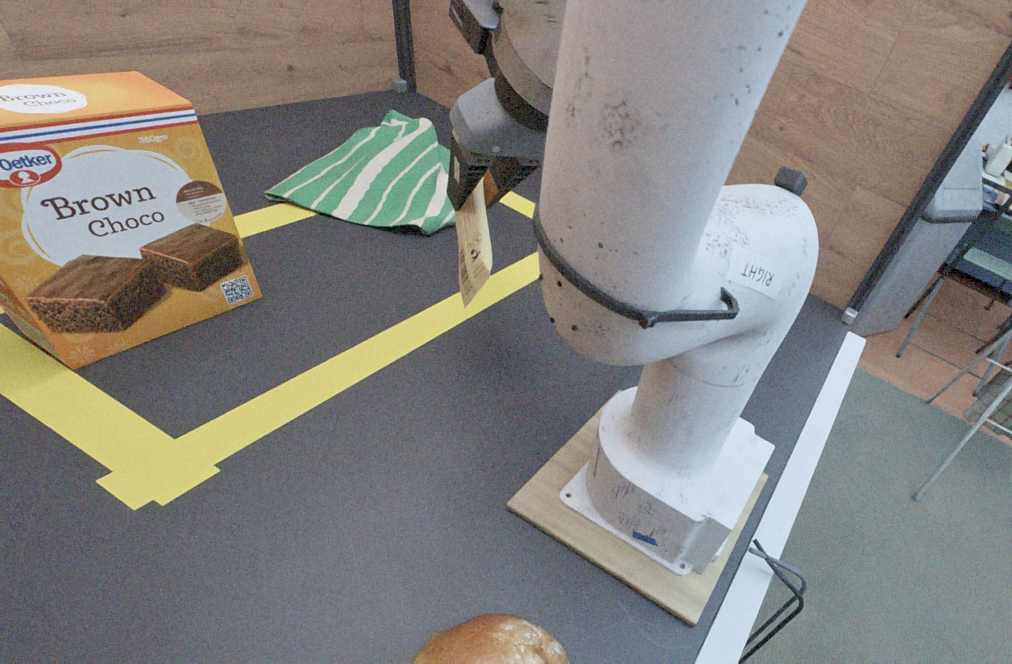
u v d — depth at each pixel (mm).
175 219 416
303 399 448
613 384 566
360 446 433
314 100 819
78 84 362
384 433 447
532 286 645
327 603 347
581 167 172
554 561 411
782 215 265
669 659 384
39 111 330
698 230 178
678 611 402
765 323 293
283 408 437
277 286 529
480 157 408
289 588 347
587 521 433
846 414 2010
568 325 226
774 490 531
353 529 385
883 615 1438
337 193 642
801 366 687
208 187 424
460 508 419
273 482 392
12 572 313
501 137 387
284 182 637
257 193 622
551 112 183
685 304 217
